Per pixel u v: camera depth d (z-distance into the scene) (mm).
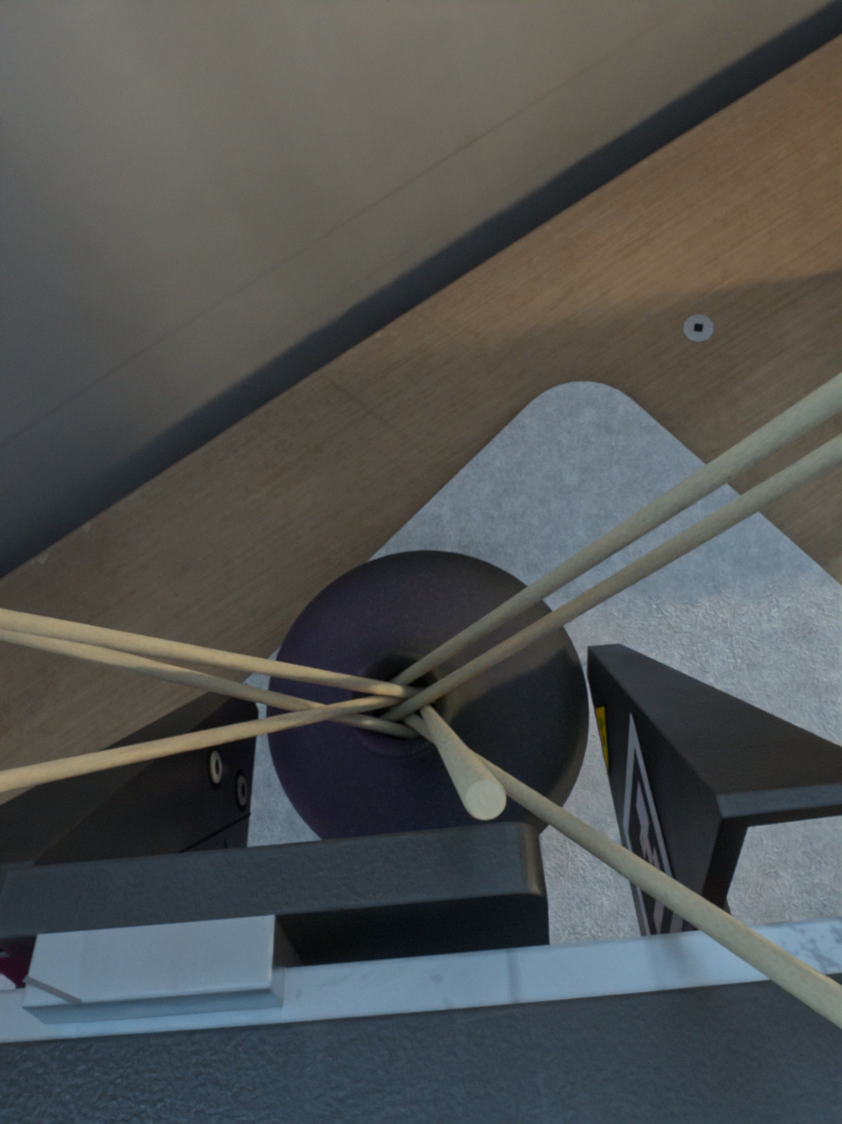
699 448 234
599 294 245
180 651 122
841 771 93
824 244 238
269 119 193
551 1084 75
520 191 271
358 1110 75
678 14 237
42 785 126
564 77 235
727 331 238
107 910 85
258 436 253
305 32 178
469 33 203
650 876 83
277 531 248
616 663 163
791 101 247
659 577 225
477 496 236
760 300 238
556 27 216
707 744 108
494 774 124
